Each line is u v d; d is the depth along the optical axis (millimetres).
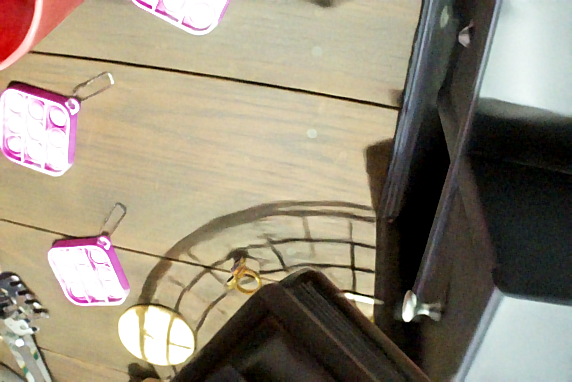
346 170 380
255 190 401
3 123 397
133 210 428
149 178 411
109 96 382
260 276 440
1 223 462
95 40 362
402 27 325
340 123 364
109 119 391
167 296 468
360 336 73
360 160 375
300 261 426
